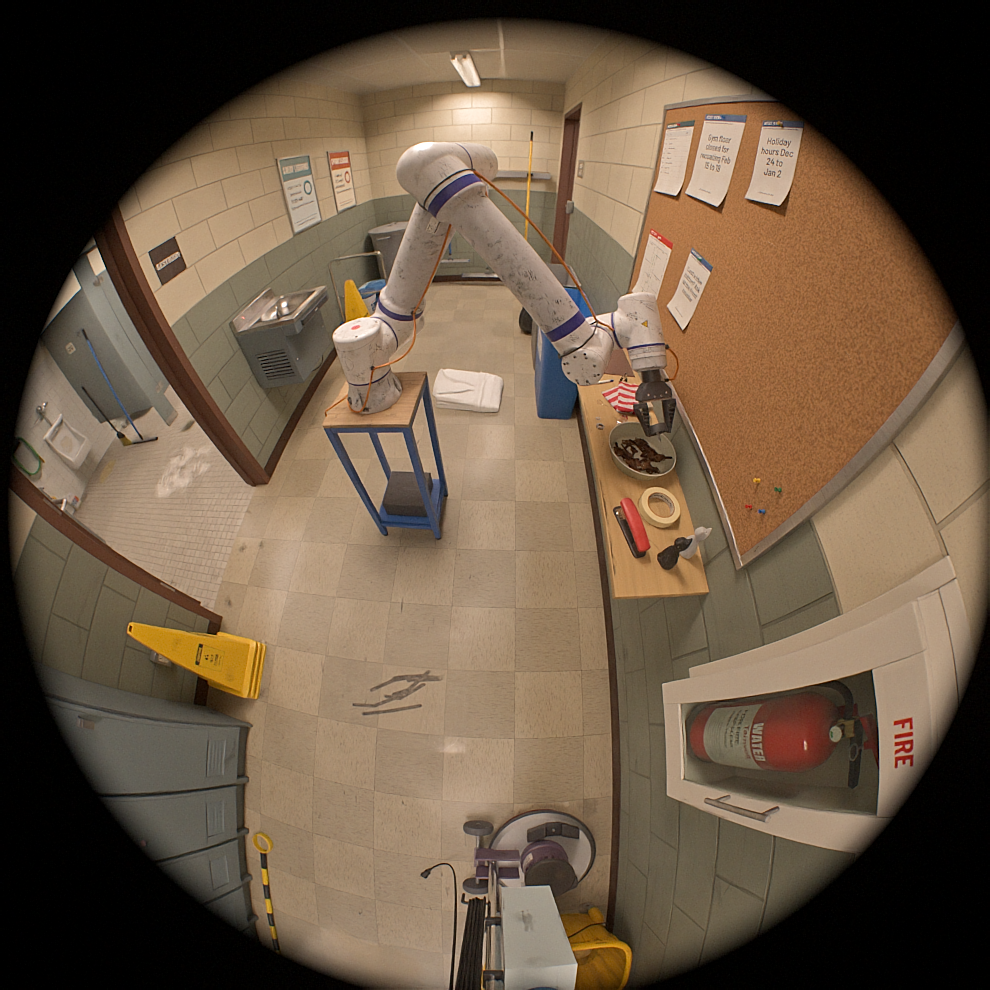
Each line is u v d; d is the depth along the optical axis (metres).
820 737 0.284
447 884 0.846
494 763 1.181
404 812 1.034
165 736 0.615
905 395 0.203
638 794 0.878
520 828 0.960
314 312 1.523
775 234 0.357
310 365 1.767
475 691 1.351
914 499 0.211
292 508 1.819
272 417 1.896
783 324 0.418
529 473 1.987
